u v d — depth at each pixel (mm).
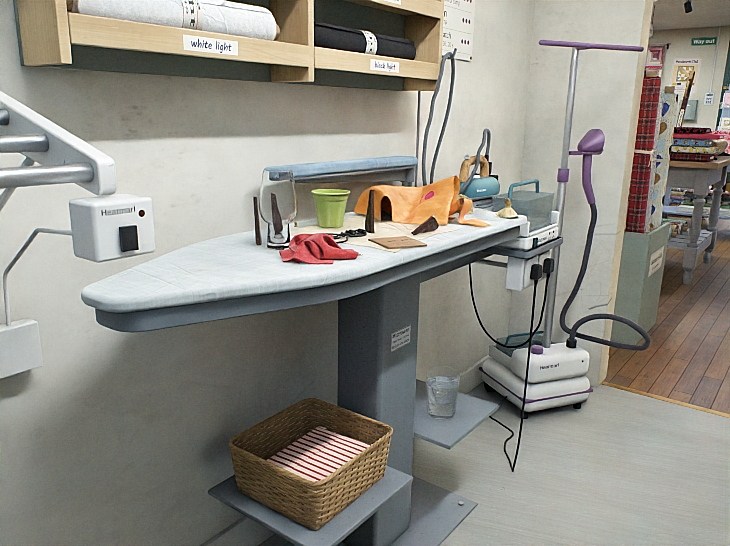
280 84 1505
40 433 1163
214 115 1363
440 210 1551
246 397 1593
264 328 1604
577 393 2466
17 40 1018
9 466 1126
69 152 749
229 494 1420
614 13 2411
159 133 1260
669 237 4590
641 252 3127
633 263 3161
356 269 1118
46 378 1154
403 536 1745
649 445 2263
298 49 1342
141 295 929
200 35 1136
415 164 1861
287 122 1546
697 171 4260
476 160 1930
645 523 1829
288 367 1706
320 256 1161
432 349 2369
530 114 2691
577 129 2582
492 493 1961
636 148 3049
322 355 1821
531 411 2423
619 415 2486
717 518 1857
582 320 2458
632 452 2214
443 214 1544
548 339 2476
